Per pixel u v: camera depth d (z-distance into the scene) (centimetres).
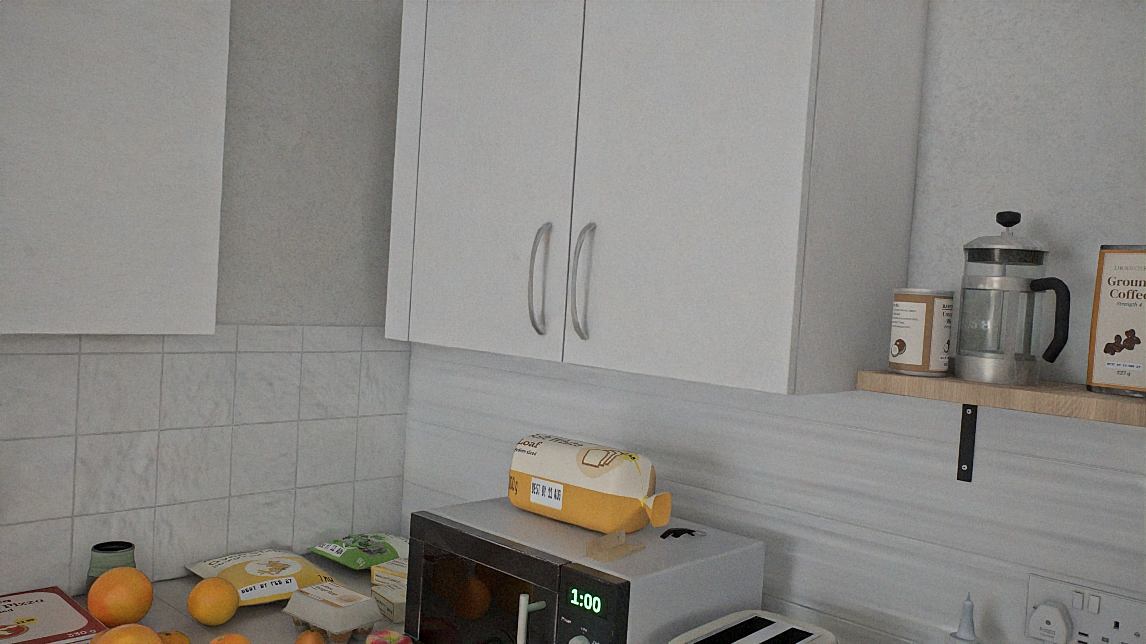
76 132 139.4
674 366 130.7
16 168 134.1
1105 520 121.3
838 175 123.5
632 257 136.3
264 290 197.2
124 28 143.2
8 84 132.6
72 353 170.4
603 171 140.4
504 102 156.0
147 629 136.8
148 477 181.8
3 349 162.2
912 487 139.0
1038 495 127.0
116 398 176.4
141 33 145.0
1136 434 119.0
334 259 208.7
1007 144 131.2
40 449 167.6
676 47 131.3
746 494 158.9
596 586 121.9
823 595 148.8
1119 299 109.2
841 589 146.6
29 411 165.9
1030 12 129.4
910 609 139.0
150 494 182.3
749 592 142.2
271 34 194.2
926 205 139.0
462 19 163.9
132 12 143.9
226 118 188.6
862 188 128.5
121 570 159.7
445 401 215.1
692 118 129.2
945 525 135.6
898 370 121.4
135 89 145.0
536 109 150.6
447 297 165.5
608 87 140.0
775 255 119.8
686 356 129.3
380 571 190.4
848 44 122.9
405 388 224.3
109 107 142.5
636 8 136.5
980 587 132.0
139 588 158.6
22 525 166.4
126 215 145.4
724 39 125.7
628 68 137.3
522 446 152.2
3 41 131.8
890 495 141.4
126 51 143.6
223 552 194.0
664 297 132.1
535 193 150.5
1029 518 127.7
